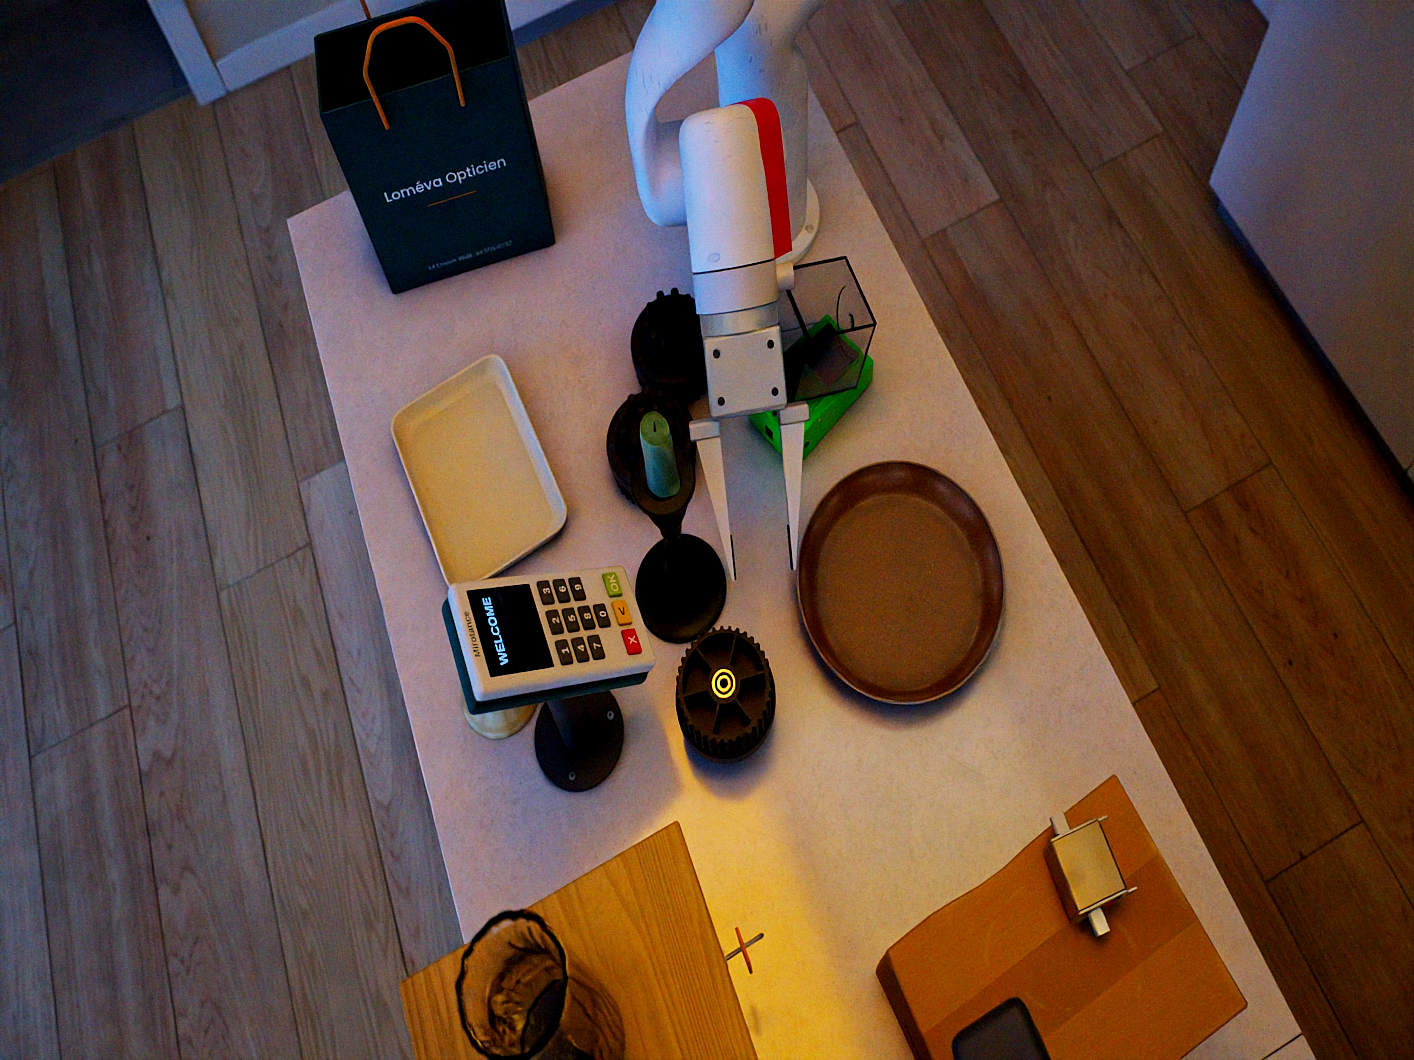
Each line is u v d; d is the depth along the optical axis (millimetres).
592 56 2685
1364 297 1967
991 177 2453
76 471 2358
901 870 1004
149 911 1994
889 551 1116
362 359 1262
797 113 1128
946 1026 879
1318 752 1933
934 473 1119
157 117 2726
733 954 842
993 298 2334
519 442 1200
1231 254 2328
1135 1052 860
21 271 2577
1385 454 2124
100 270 2559
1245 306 2278
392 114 1111
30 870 2040
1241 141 2143
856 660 1076
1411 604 2017
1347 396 2172
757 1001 973
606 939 840
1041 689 1056
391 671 2129
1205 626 2033
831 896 1001
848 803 1031
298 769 2071
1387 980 1789
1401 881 1843
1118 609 2060
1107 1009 874
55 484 2350
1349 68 1845
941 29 2627
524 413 1195
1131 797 1012
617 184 1328
